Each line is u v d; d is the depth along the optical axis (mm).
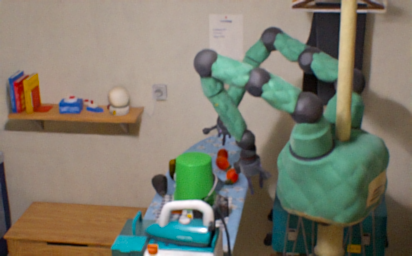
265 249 4057
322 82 3549
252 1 3573
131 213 3996
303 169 2574
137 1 3667
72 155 4042
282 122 3773
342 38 2524
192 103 3816
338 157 2546
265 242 3536
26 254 3826
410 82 3590
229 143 3694
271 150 3839
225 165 3338
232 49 3674
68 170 4081
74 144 4016
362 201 2577
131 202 4089
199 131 3867
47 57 3856
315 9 3267
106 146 3988
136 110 3807
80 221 3921
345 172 2521
